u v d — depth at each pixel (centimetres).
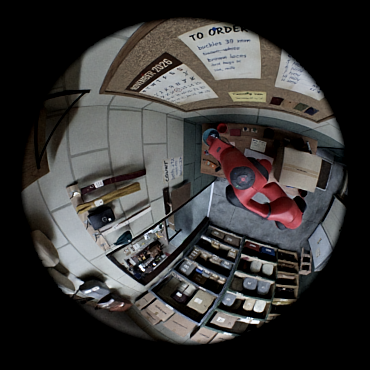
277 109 25.8
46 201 14.8
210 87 26.2
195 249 174.8
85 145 30.5
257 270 104.6
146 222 75.6
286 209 22.9
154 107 50.6
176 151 86.7
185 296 86.9
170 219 311.8
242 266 131.5
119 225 49.8
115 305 29.7
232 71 14.4
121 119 41.8
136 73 15.5
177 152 88.1
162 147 72.7
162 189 83.6
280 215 24.5
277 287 52.9
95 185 35.3
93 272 33.0
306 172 35.3
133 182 59.7
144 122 54.3
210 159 107.9
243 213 180.8
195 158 116.0
